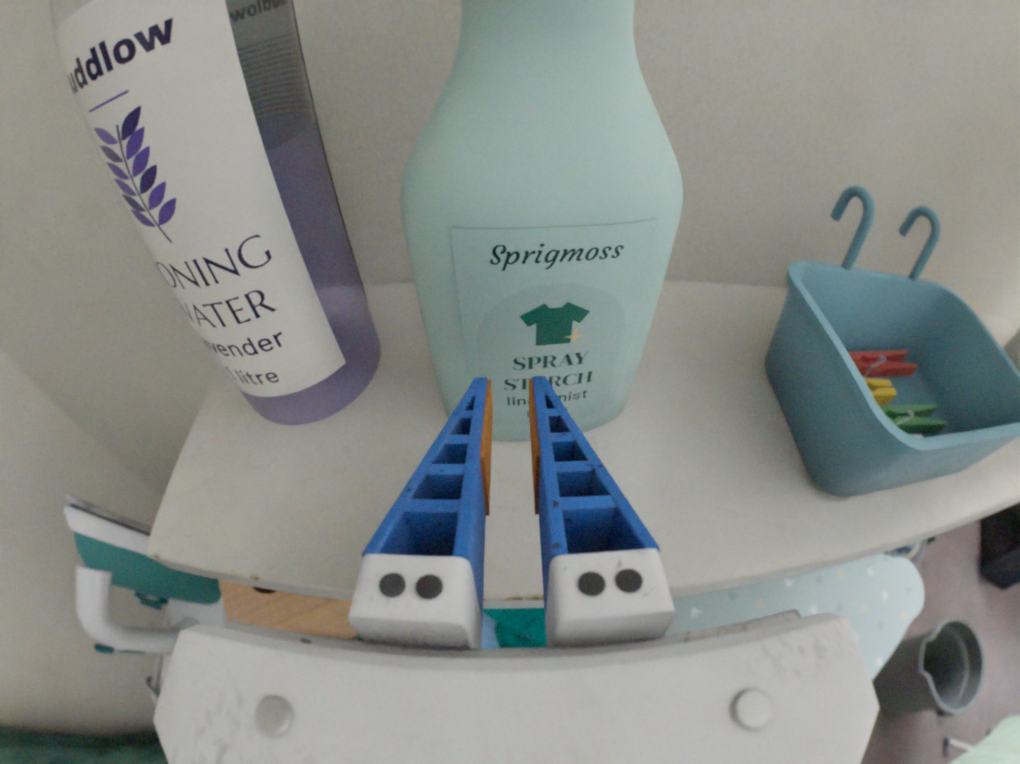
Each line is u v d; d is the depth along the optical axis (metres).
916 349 0.201
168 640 0.329
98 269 0.222
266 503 0.161
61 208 0.175
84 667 0.319
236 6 0.100
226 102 0.083
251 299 0.128
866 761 0.728
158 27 0.056
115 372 0.317
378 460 0.177
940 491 0.154
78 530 0.249
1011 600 0.922
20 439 0.299
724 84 0.161
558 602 0.058
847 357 0.132
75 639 0.322
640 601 0.057
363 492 0.167
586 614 0.056
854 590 0.420
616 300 0.125
